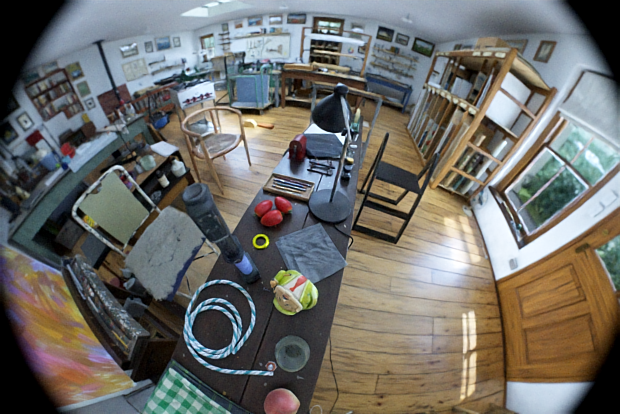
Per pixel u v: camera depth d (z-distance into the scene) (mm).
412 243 1426
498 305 996
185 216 841
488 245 1434
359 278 1184
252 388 255
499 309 965
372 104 4498
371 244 1381
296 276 385
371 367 774
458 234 1558
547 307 482
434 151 2064
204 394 211
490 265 1305
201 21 2715
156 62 2897
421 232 1519
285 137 2366
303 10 2857
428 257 1340
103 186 435
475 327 893
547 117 632
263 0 2034
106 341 200
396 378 712
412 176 1259
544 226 758
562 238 510
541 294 583
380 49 3429
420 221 1612
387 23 2807
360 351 846
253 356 310
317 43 3498
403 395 625
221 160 1895
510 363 554
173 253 683
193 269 1049
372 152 2372
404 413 535
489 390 491
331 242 541
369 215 1582
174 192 1184
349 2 1991
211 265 1100
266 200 576
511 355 591
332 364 786
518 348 565
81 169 715
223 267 450
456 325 928
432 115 2182
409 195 1854
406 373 730
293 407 204
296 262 490
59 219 664
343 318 989
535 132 821
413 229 1533
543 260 660
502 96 931
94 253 585
